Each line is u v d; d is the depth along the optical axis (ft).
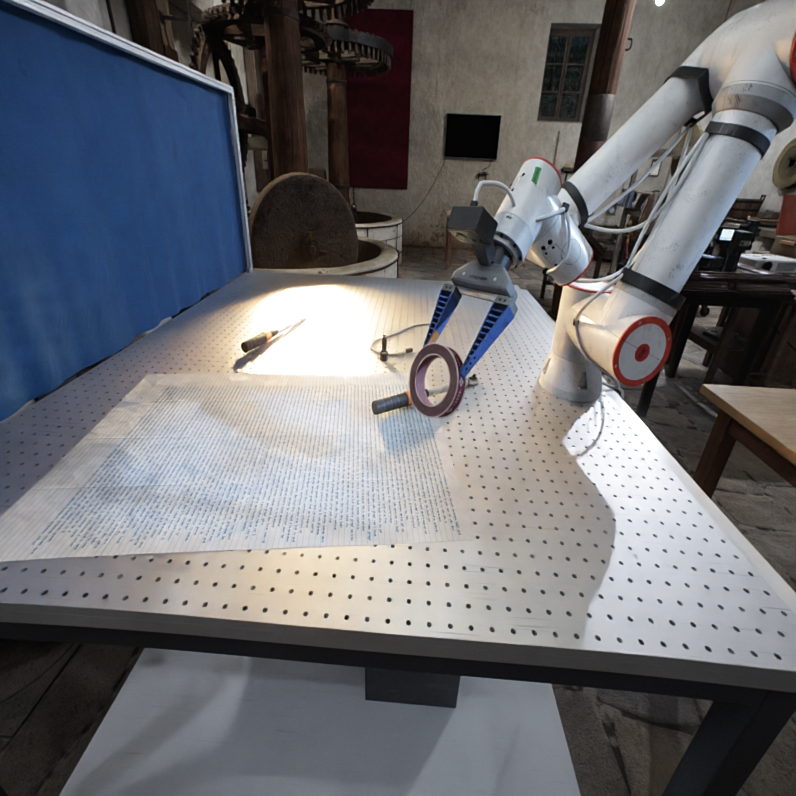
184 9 15.463
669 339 2.344
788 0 1.886
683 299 2.277
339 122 19.746
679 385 10.586
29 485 1.999
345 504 1.975
